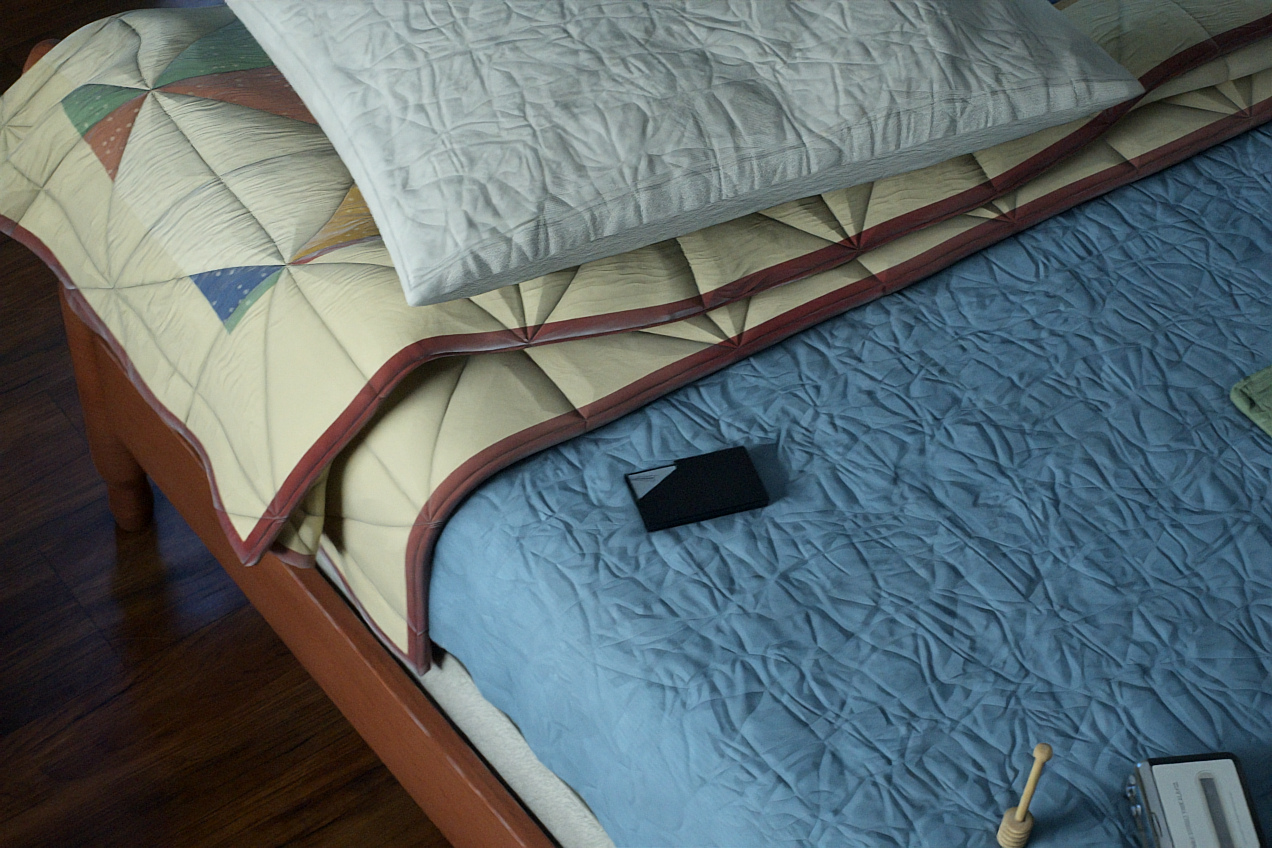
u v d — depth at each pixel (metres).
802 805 1.442
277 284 1.640
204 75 1.785
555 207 1.571
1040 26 1.755
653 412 1.665
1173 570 1.596
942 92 1.688
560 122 1.599
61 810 2.092
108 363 2.070
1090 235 1.832
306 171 1.712
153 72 1.780
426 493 1.604
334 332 1.609
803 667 1.515
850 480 1.635
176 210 1.714
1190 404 1.709
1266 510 1.639
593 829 1.675
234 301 1.660
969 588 1.573
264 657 2.231
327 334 1.612
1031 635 1.547
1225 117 1.926
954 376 1.711
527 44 1.641
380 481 1.636
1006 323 1.757
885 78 1.675
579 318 1.650
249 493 1.677
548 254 1.578
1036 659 1.534
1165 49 1.897
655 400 1.674
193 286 1.690
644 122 1.609
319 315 1.615
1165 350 1.749
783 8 1.695
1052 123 1.759
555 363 1.670
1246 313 1.785
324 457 1.622
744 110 1.639
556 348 1.681
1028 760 1.476
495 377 1.653
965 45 1.709
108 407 2.144
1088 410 1.699
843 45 1.679
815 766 1.460
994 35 1.727
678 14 1.679
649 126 1.609
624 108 1.612
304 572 1.896
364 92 1.640
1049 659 1.534
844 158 1.674
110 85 1.775
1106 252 1.822
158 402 1.756
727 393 1.686
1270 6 1.963
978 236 1.797
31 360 2.486
